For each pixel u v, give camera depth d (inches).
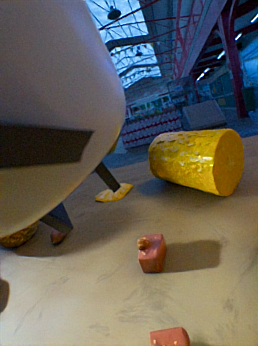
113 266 5.67
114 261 5.90
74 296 4.74
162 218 7.58
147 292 4.27
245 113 181.17
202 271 4.33
